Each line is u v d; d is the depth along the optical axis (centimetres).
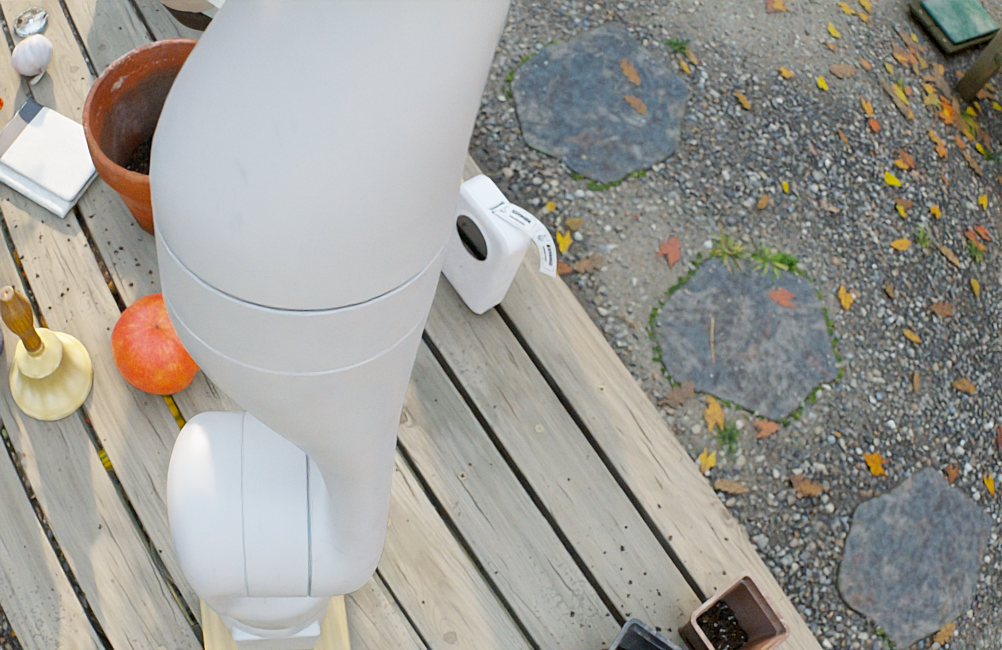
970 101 247.9
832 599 167.4
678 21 227.5
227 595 42.0
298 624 55.4
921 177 224.4
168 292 26.8
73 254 79.1
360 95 20.4
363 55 20.0
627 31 221.2
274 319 24.6
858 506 176.9
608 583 77.1
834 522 174.7
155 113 79.9
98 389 74.4
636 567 78.3
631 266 189.8
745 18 234.3
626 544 79.0
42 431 71.5
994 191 231.8
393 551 74.4
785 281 196.9
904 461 184.3
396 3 19.3
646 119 208.2
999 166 237.9
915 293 206.1
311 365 26.6
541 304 87.6
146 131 80.6
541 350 85.5
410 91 20.4
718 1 235.2
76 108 85.8
